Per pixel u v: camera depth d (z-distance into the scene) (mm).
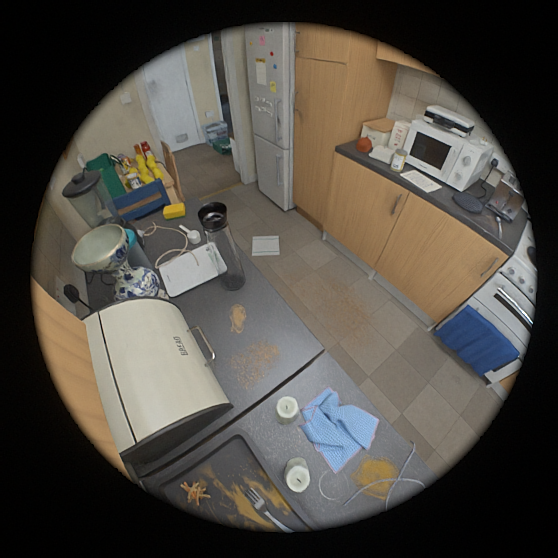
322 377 587
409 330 1615
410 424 1236
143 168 1571
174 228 964
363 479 441
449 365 1441
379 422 515
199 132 3617
